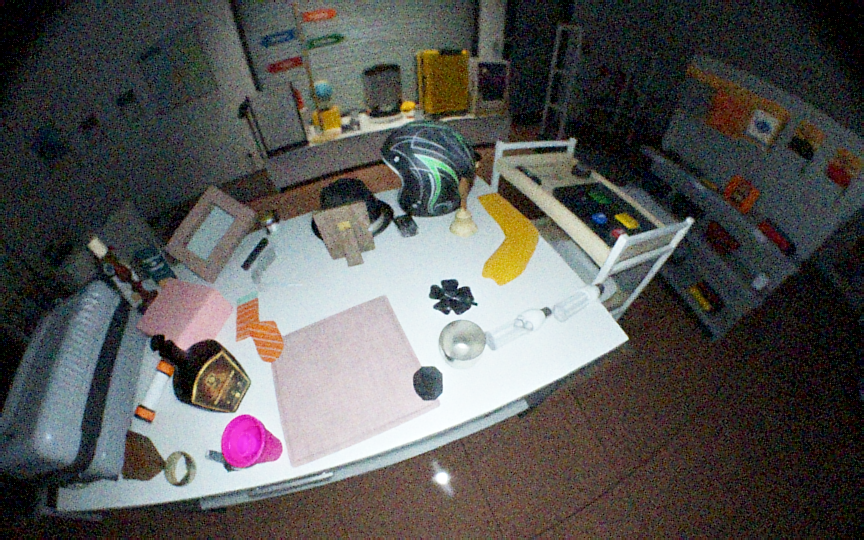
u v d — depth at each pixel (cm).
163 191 232.8
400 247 70.5
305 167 234.2
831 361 102.1
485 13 211.2
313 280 64.7
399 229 72.3
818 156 46.9
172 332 46.0
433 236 72.7
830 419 77.2
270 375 49.8
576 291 60.2
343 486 98.5
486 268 64.0
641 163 292.7
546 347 51.9
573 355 50.6
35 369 23.8
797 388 98.4
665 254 68.3
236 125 225.3
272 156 214.3
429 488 98.3
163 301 51.7
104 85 112.0
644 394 114.9
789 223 74.6
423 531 88.0
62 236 168.2
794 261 70.5
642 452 98.5
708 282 139.0
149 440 38.6
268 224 71.7
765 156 74.8
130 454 31.7
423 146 59.9
